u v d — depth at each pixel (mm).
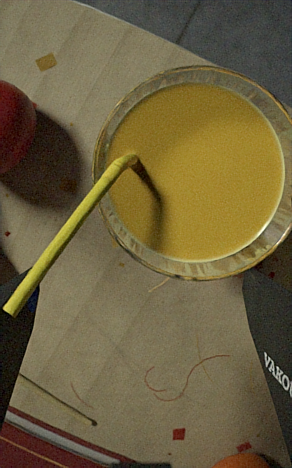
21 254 269
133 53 238
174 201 129
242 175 127
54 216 263
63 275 271
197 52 1022
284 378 94
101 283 271
